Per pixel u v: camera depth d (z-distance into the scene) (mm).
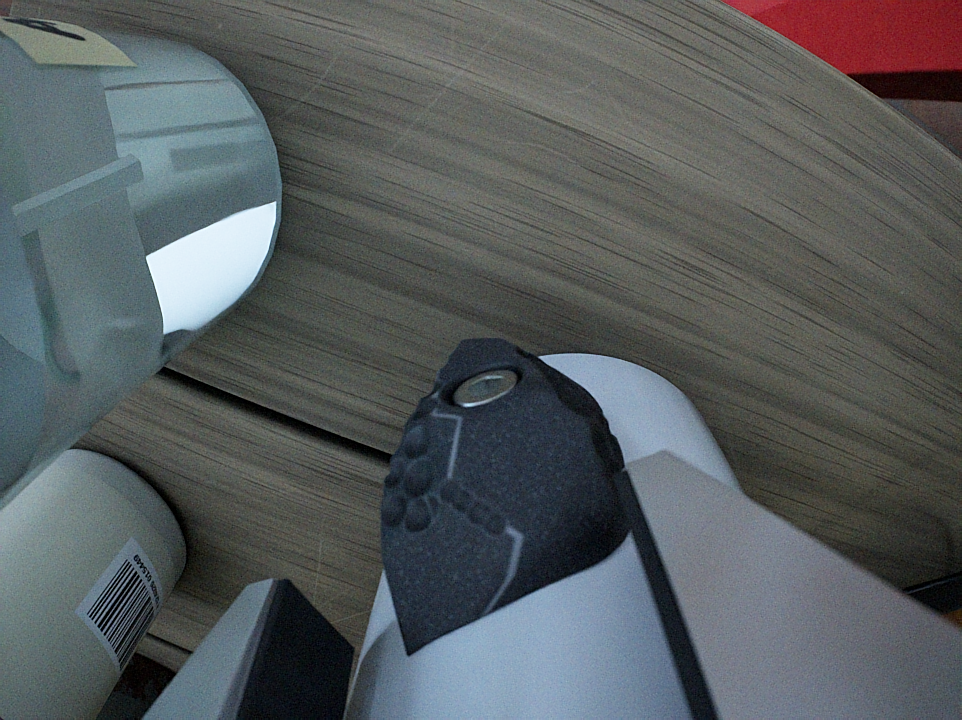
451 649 63
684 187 113
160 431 149
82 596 115
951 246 112
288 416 150
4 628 93
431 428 76
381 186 117
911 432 135
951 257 113
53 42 56
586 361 125
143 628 136
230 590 176
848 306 121
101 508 134
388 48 105
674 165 111
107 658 116
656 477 57
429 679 61
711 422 137
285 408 142
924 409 132
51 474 136
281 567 168
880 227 113
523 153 113
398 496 74
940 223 110
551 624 61
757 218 115
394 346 133
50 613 105
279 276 127
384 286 127
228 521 161
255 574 171
